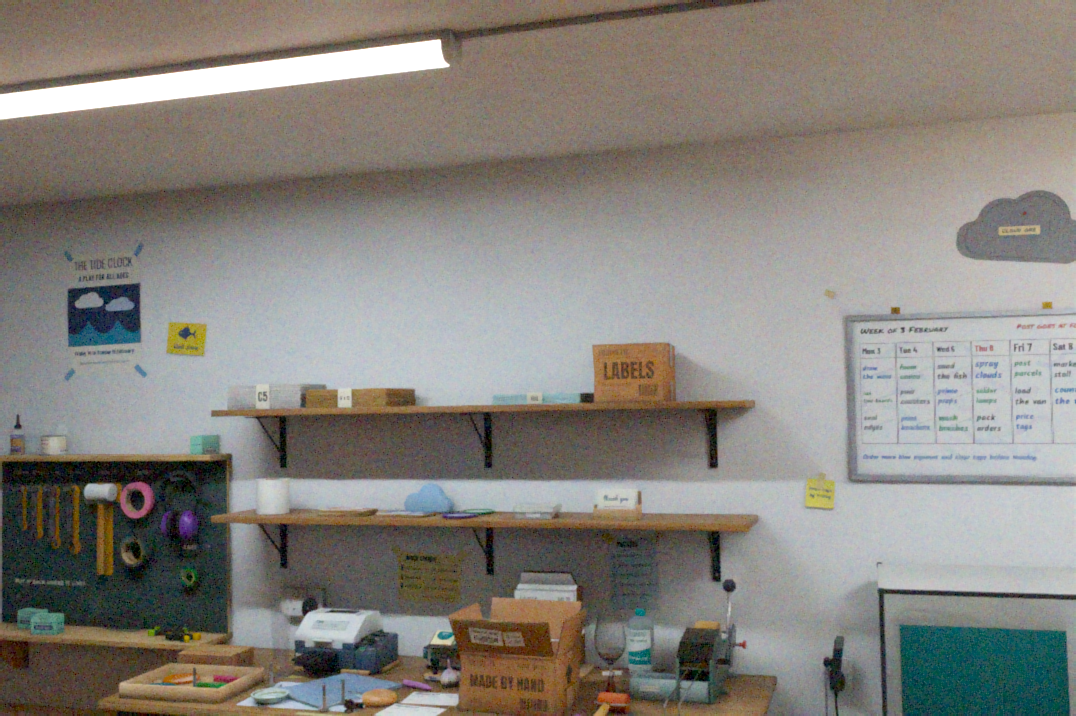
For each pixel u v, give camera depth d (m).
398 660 3.182
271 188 3.522
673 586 3.088
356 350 3.410
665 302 3.126
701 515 3.022
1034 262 2.841
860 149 2.982
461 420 3.297
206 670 3.050
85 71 2.352
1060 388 2.805
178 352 3.598
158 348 3.626
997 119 2.881
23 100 2.427
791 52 2.309
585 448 3.180
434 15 2.054
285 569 3.455
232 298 3.550
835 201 2.996
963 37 2.233
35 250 3.791
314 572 3.424
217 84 2.291
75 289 3.732
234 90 2.314
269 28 2.108
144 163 3.226
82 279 3.725
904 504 2.913
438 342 3.329
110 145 3.003
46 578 3.688
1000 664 2.760
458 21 2.088
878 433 2.933
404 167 3.341
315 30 2.124
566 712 2.653
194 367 3.582
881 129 2.968
